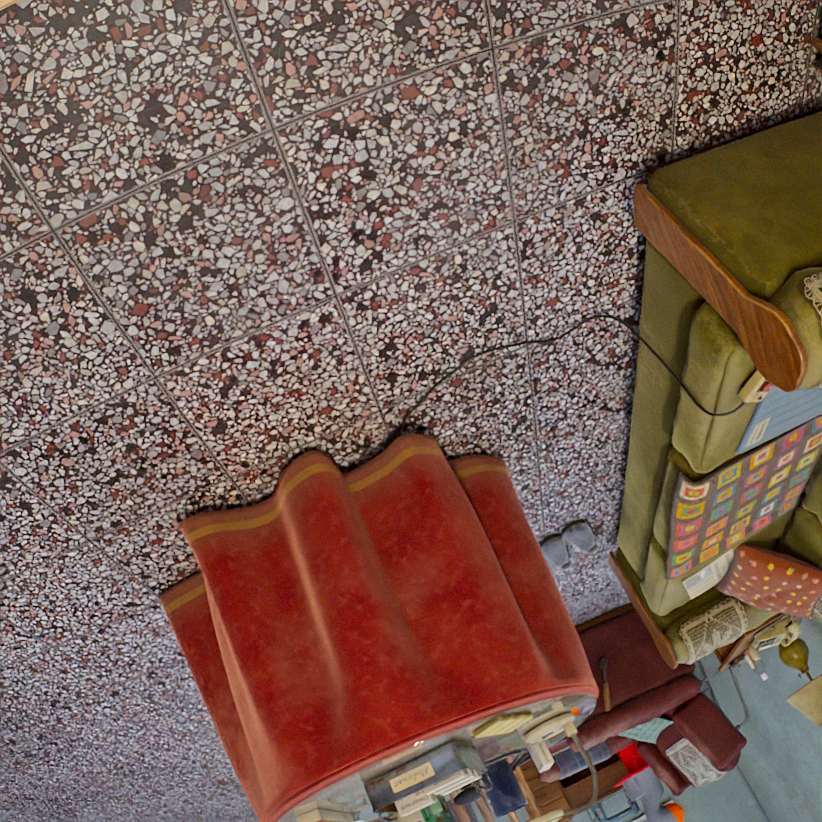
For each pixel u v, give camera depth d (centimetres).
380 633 148.2
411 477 174.1
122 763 289.0
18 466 143.1
